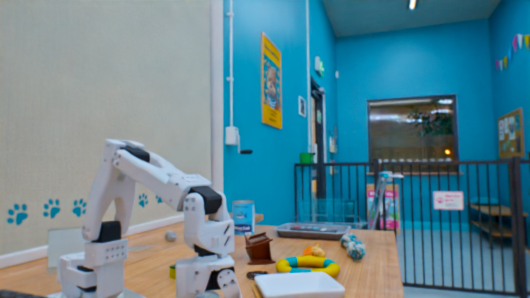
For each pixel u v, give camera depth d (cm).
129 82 122.3
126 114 120.1
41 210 89.2
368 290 62.0
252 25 225.6
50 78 93.0
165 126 141.4
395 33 609.2
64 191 95.7
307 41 389.1
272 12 268.3
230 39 186.9
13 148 83.1
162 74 140.9
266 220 240.5
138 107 126.1
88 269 51.2
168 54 145.2
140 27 129.2
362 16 554.5
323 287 53.5
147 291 62.4
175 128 148.1
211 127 182.0
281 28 291.3
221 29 183.4
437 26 588.2
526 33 420.3
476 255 401.6
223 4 184.7
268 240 79.7
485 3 514.5
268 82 251.0
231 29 187.2
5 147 81.4
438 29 587.4
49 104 92.5
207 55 178.3
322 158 487.8
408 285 282.8
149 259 84.9
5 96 81.7
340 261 81.6
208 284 39.3
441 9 532.6
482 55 564.2
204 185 43.0
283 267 69.5
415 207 582.7
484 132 556.9
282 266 69.9
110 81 113.8
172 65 147.8
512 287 293.3
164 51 142.6
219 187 178.5
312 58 418.0
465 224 557.0
